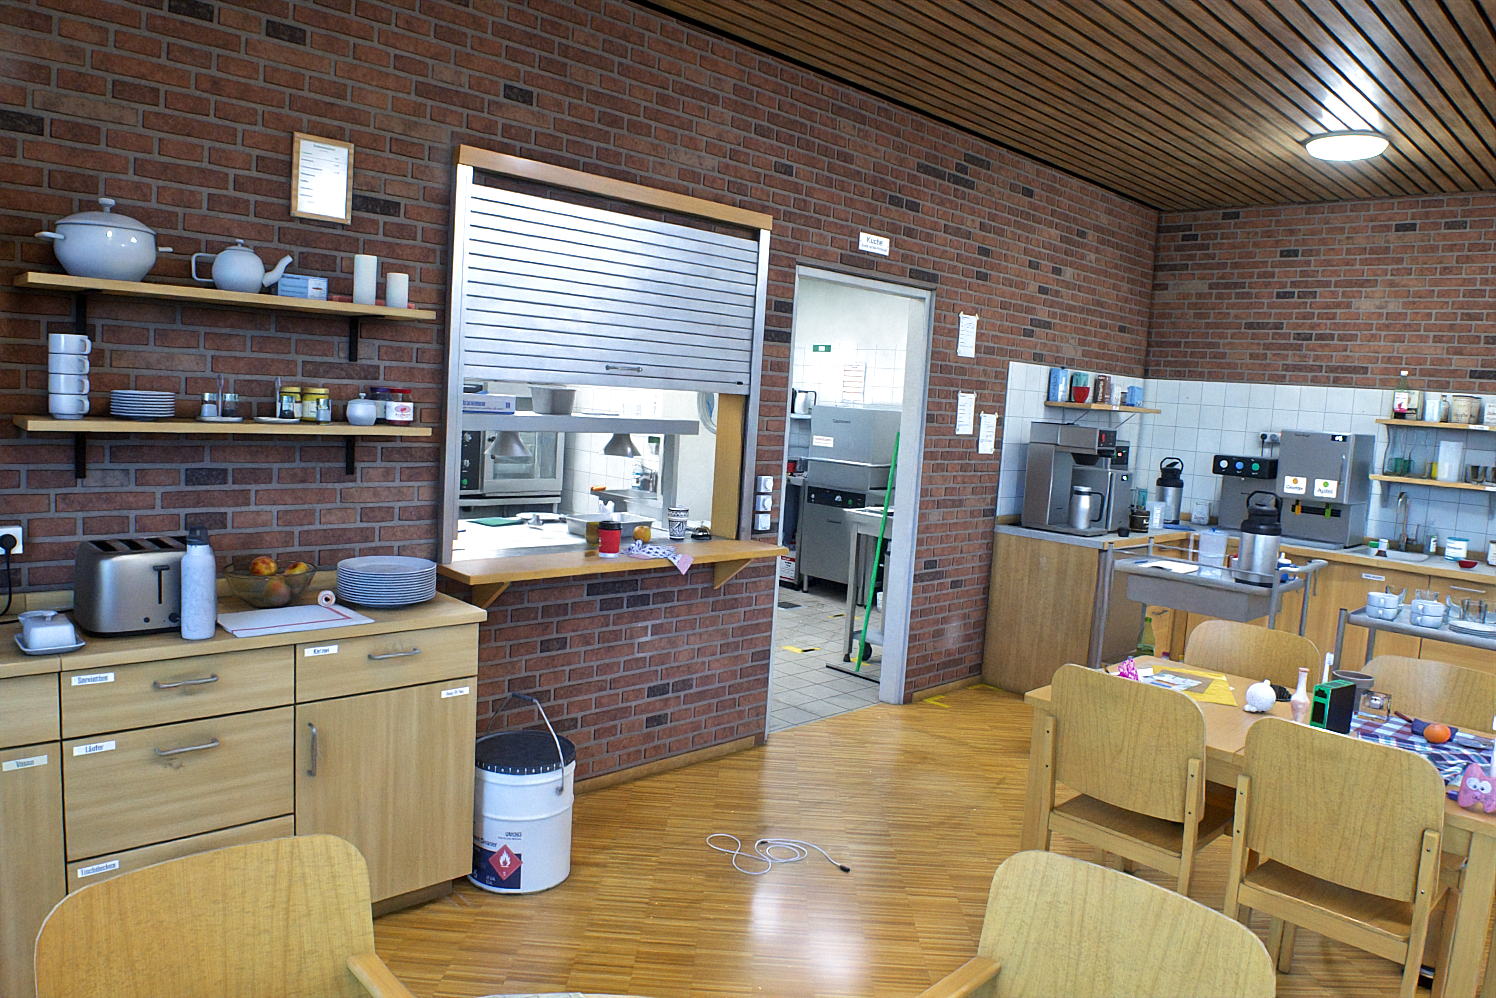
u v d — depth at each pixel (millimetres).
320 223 2903
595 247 3542
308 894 1453
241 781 2461
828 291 8661
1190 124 4573
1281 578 4411
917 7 3445
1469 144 4471
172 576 2391
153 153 2582
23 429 2452
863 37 3777
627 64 3577
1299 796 2254
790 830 3605
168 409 2518
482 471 6730
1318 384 5921
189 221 2659
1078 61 3862
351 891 1482
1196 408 6442
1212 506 6384
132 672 2261
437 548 3283
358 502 3085
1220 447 6339
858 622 7053
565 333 3499
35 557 2499
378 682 2688
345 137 2926
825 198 4367
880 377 8284
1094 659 5240
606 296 3598
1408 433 5576
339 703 2618
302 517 2969
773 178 4139
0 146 2343
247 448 2837
